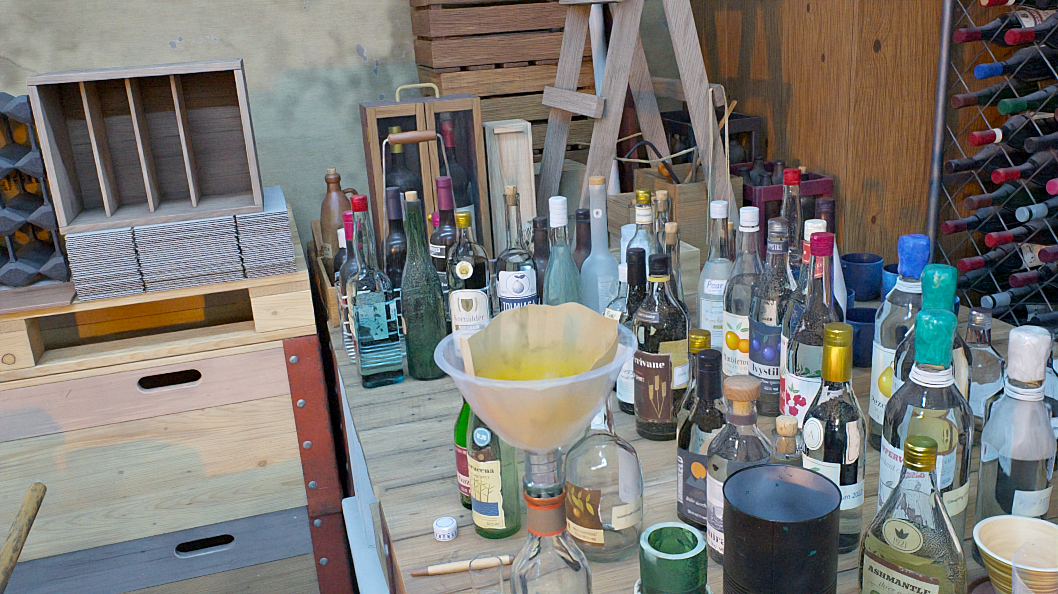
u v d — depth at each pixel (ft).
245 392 6.438
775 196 6.983
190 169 6.142
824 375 3.309
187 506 6.552
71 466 6.239
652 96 7.543
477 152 6.768
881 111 7.048
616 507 3.385
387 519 3.889
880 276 6.103
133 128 6.381
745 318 4.701
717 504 3.346
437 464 4.333
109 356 6.107
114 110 6.317
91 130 5.900
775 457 2.950
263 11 8.325
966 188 7.480
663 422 4.367
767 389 4.536
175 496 6.506
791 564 2.530
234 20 8.277
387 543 4.010
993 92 6.616
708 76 9.095
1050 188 5.921
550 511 2.219
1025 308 6.912
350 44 8.617
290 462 6.682
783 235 4.366
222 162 6.600
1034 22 6.477
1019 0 6.199
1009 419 3.122
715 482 3.328
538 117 8.125
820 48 7.254
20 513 4.293
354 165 8.941
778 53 7.838
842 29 6.953
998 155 6.738
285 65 8.505
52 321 8.344
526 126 6.964
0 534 6.230
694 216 6.969
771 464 2.795
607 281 5.519
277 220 6.151
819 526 2.508
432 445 4.527
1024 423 3.094
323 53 8.570
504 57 7.872
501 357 2.297
